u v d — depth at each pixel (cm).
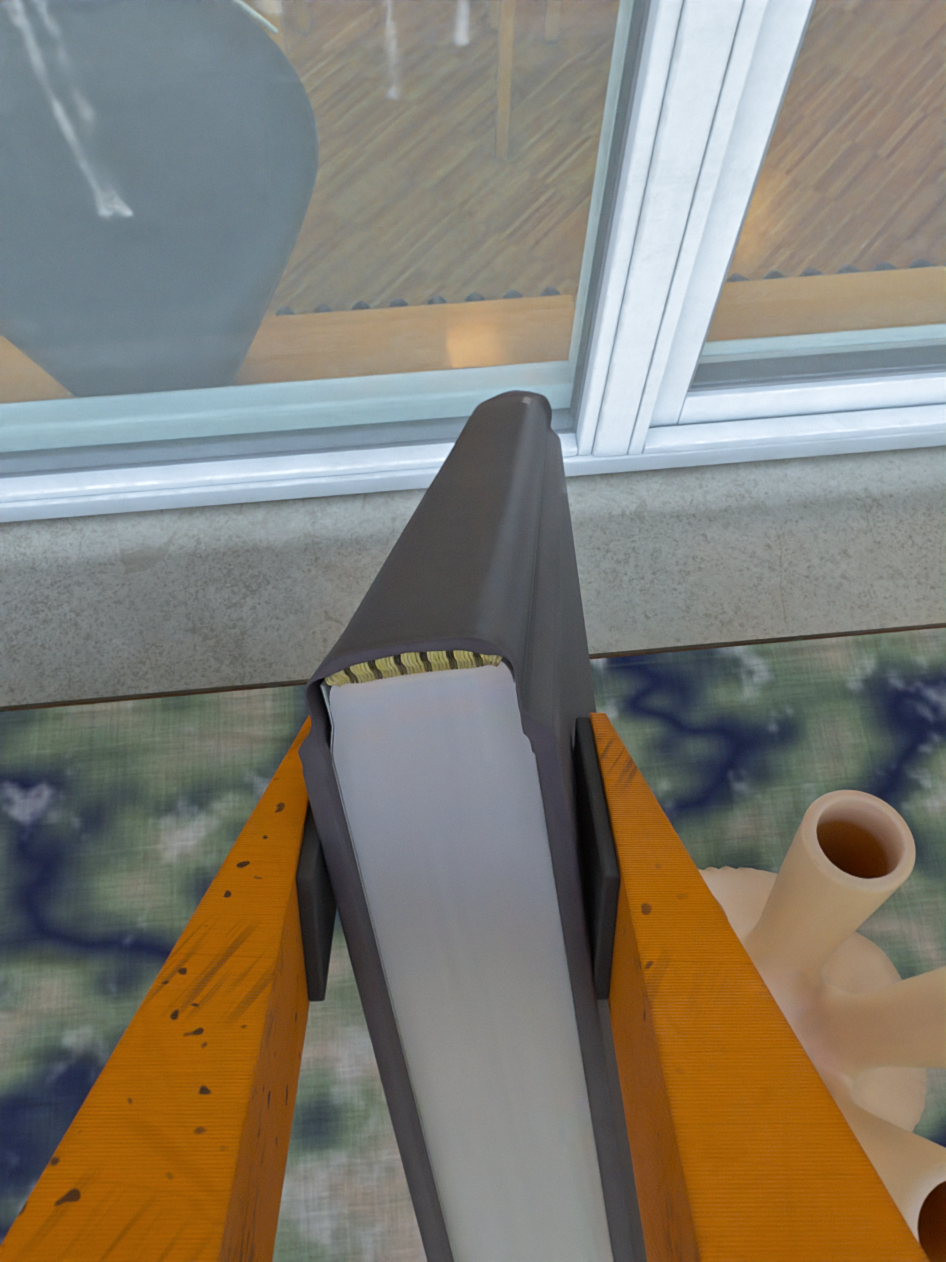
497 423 27.1
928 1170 36.4
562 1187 14.3
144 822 66.3
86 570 102.8
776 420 102.2
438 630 11.8
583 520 105.3
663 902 11.5
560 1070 13.7
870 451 108.6
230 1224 8.5
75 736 68.5
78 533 104.4
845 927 43.1
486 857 12.7
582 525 105.0
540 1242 14.7
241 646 99.7
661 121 67.0
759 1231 8.3
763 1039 9.9
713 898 11.5
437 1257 14.5
